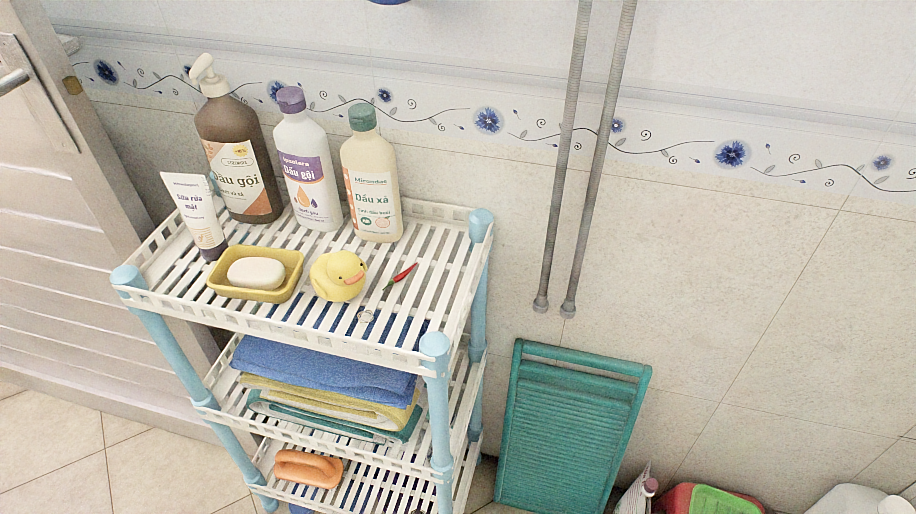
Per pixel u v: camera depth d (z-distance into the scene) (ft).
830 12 1.719
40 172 2.623
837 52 1.793
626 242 2.586
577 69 1.979
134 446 4.547
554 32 2.003
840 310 2.522
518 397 3.506
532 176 2.470
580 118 2.212
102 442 4.571
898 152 1.959
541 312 2.920
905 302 2.394
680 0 1.817
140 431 4.645
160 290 2.460
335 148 2.663
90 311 3.496
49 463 4.435
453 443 2.995
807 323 2.630
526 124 2.297
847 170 2.059
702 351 2.961
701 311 2.761
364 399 2.780
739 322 2.744
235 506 4.194
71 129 2.273
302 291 2.467
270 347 2.965
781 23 1.780
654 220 2.457
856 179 2.073
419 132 2.468
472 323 3.156
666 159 2.235
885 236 2.203
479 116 2.330
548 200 2.539
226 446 3.410
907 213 2.109
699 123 2.092
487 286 3.060
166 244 2.659
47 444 4.556
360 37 2.222
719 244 2.452
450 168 2.562
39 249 3.121
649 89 2.054
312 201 2.589
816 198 2.172
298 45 2.322
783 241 2.351
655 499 4.206
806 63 1.843
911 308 2.407
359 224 2.608
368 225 2.591
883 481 3.338
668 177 2.289
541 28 2.005
